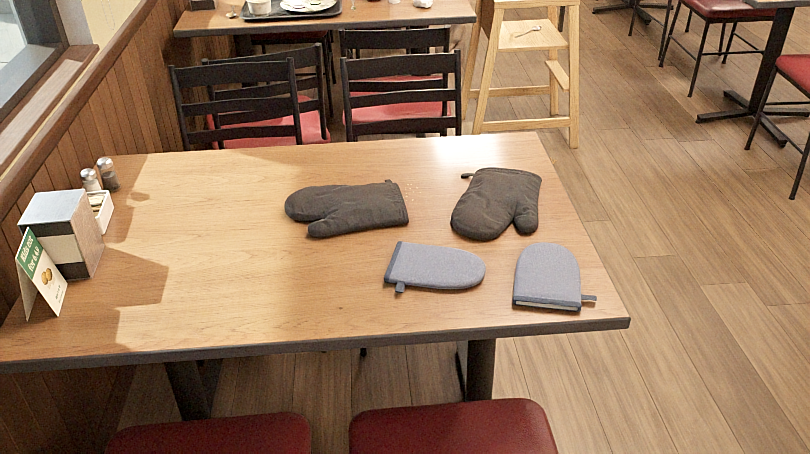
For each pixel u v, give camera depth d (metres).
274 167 1.762
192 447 1.368
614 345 2.229
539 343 2.244
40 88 1.768
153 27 2.624
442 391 2.088
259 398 2.083
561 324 1.271
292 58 2.112
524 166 1.736
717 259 2.581
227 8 2.851
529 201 1.550
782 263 2.553
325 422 2.004
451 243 1.477
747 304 2.373
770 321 2.302
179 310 1.322
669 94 3.777
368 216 1.521
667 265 2.558
